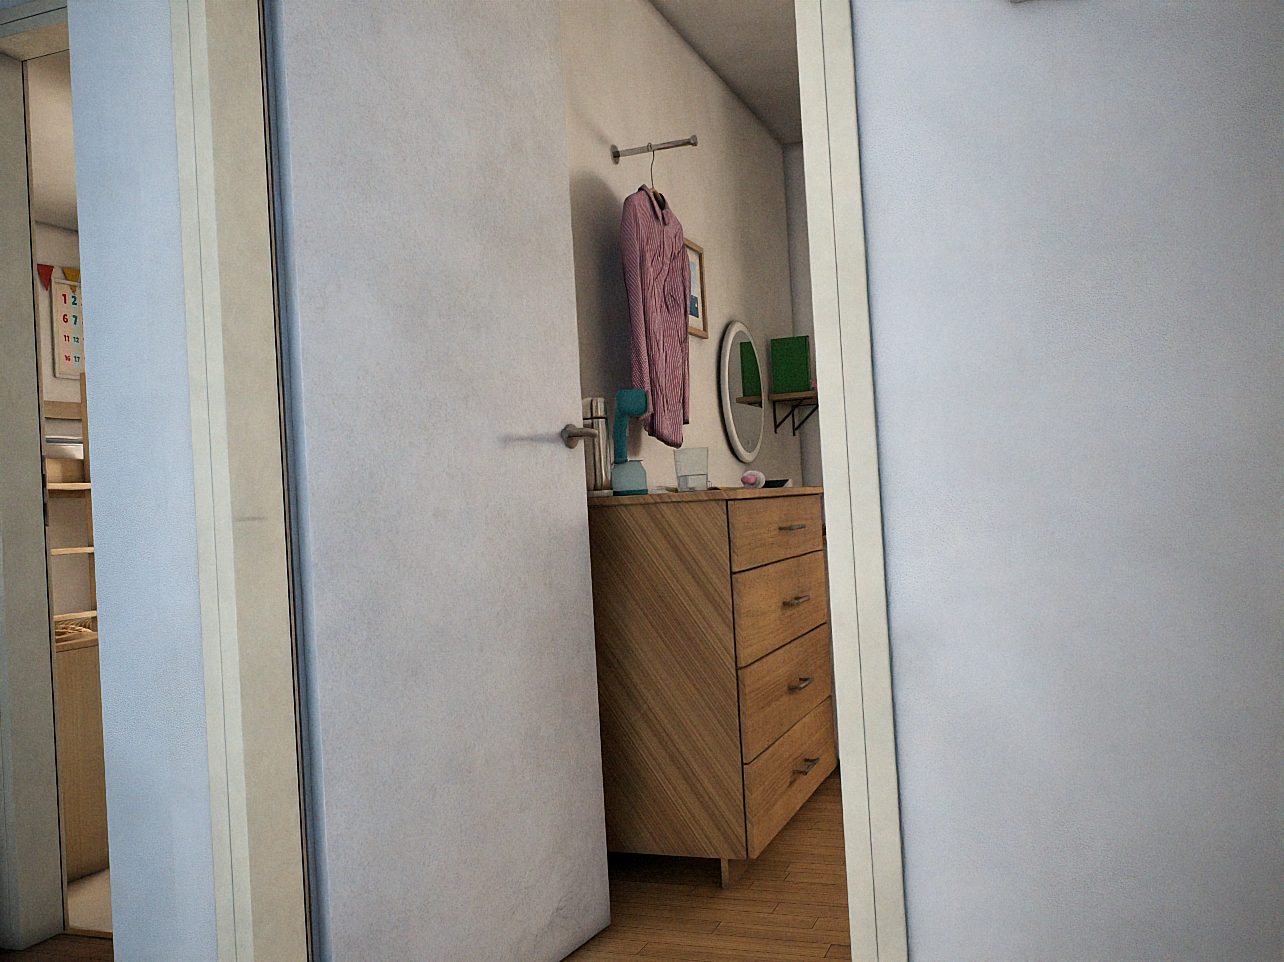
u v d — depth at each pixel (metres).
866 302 1.283
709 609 2.703
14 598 2.590
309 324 1.777
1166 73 1.183
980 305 1.250
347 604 1.816
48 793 2.643
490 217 2.236
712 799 2.703
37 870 2.604
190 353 1.620
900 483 1.282
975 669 1.254
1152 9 1.188
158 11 1.653
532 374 2.337
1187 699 1.179
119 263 1.681
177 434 1.645
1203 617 1.174
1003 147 1.241
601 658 2.802
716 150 4.403
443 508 2.050
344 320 1.848
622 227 3.147
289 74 1.771
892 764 1.274
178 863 1.648
